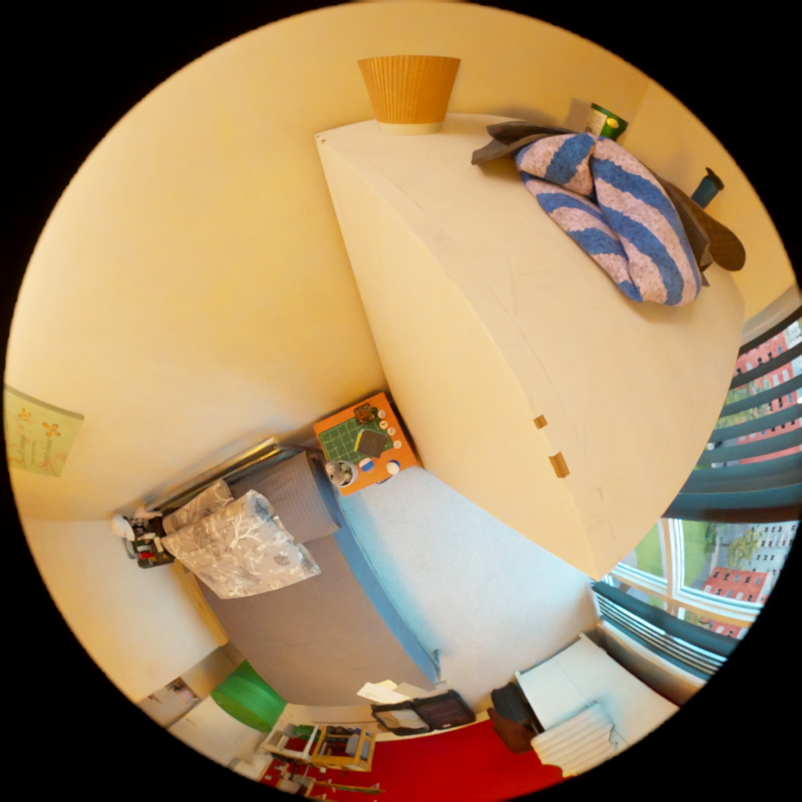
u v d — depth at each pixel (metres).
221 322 0.450
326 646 1.044
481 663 1.389
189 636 0.983
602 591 1.350
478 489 0.279
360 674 0.985
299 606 1.114
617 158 0.058
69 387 0.185
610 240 0.098
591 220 0.101
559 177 0.103
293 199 0.294
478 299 0.110
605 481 0.091
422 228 0.122
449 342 0.159
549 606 1.507
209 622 1.349
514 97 0.172
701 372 0.103
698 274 0.071
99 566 0.504
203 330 0.433
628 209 0.079
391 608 1.299
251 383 0.739
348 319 0.707
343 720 1.128
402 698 0.917
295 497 1.166
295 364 0.784
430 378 0.265
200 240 0.256
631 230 0.080
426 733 0.996
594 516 0.087
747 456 0.233
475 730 0.895
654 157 0.175
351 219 0.251
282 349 0.674
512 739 0.500
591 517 0.087
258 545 1.014
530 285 0.113
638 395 0.100
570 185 0.105
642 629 0.754
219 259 0.315
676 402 0.098
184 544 0.914
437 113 0.136
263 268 0.396
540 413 0.098
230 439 1.033
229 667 1.172
